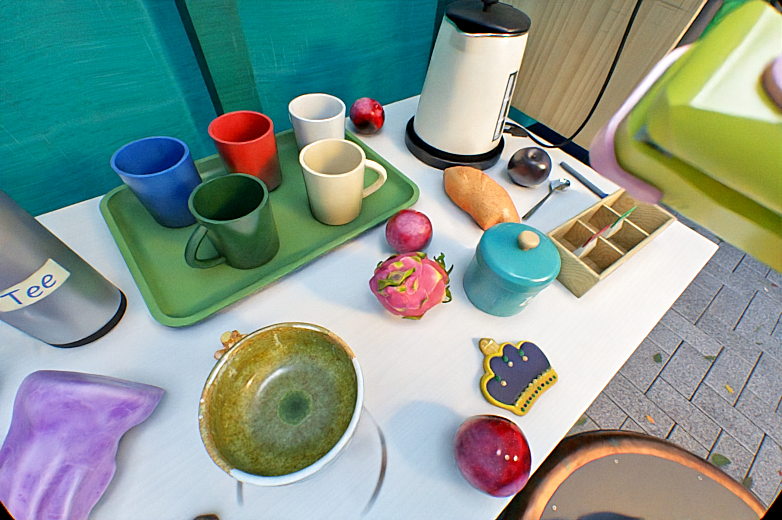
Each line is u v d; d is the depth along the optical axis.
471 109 0.492
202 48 0.490
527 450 0.272
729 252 1.571
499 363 0.359
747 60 0.063
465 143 0.533
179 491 0.277
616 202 0.527
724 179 0.072
